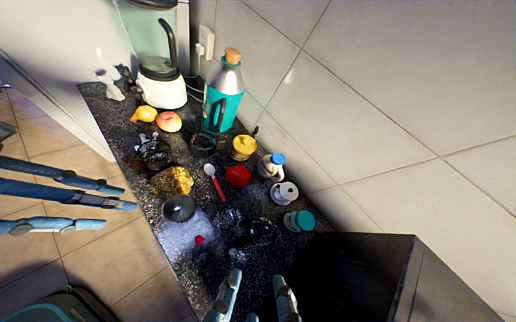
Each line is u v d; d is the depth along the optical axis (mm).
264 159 526
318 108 426
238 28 507
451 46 228
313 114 446
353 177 442
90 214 979
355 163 419
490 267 309
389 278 269
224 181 541
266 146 689
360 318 240
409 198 360
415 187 342
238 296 387
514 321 319
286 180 625
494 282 314
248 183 565
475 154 258
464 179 280
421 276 269
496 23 197
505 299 314
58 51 505
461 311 257
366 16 279
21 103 1210
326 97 397
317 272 380
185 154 551
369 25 281
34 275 786
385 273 280
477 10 202
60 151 1115
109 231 963
